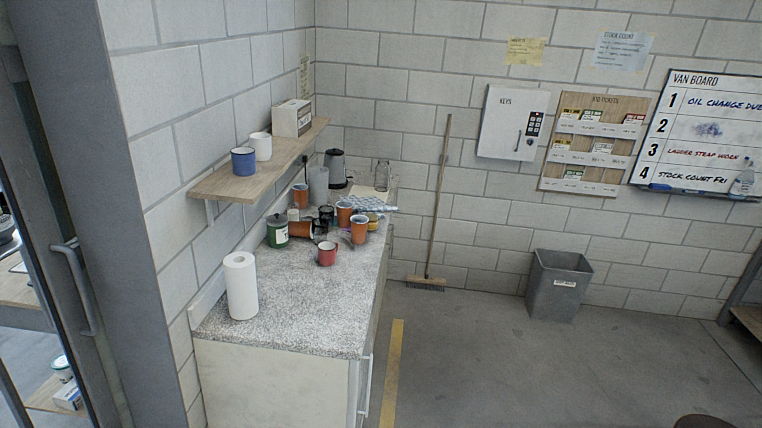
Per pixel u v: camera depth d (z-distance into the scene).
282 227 1.880
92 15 0.868
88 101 0.957
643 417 2.289
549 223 2.902
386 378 2.409
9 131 0.955
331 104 2.713
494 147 2.607
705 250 2.852
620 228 2.857
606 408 2.326
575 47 2.393
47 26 0.890
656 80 2.418
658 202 2.742
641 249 2.908
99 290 1.224
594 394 2.408
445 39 2.457
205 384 1.535
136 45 1.003
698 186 2.648
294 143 1.792
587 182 2.700
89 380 1.300
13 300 1.431
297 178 2.454
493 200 2.877
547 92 2.424
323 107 2.729
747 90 2.370
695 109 2.448
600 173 2.689
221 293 1.589
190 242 1.361
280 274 1.738
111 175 1.040
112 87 0.935
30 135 1.128
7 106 0.944
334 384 1.451
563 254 2.964
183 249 1.323
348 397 1.538
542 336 2.818
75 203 1.092
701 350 2.801
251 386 1.509
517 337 2.792
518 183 2.800
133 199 1.064
